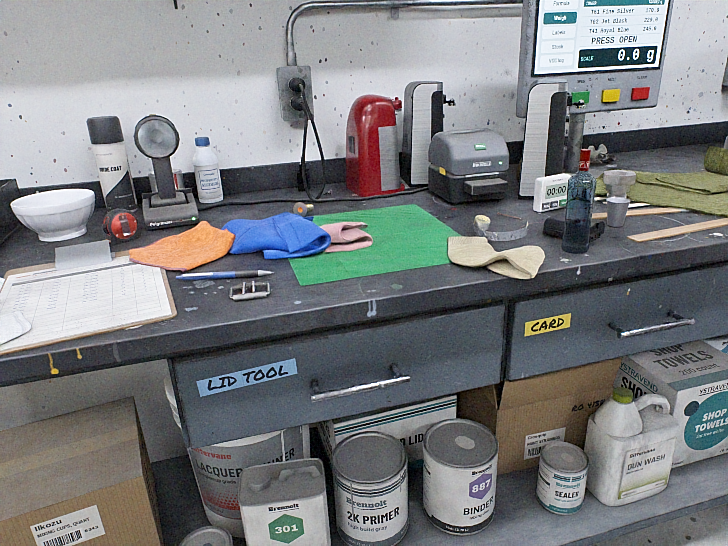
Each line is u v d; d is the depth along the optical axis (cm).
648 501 125.8
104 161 111.3
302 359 75.1
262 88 123.2
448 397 133.6
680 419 129.0
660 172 130.2
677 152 151.9
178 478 139.3
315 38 122.5
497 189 106.8
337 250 87.0
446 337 80.7
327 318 69.8
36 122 113.2
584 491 123.6
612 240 87.4
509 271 75.3
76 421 121.0
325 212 110.1
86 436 115.9
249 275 79.0
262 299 72.0
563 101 103.9
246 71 120.9
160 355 70.0
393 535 116.3
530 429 132.6
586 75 117.9
